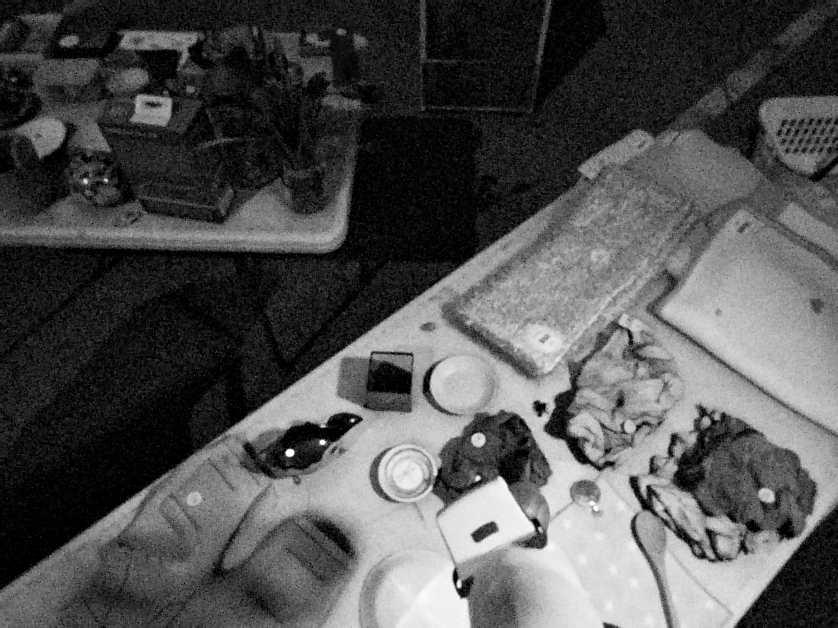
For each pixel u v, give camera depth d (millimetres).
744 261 1144
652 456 1036
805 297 1109
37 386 1952
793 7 3064
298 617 882
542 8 2237
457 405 1087
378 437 1060
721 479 981
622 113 2641
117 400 1922
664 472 1003
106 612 889
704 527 941
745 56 2850
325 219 1337
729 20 3009
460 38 2352
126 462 1811
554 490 1006
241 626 873
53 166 1437
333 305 2110
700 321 1129
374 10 3091
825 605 1580
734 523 937
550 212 1341
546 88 2739
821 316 1101
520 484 674
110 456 1822
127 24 3047
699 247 1229
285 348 2019
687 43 2910
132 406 1910
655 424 1045
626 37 2942
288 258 2225
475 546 472
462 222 2311
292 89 1301
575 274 1183
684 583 926
